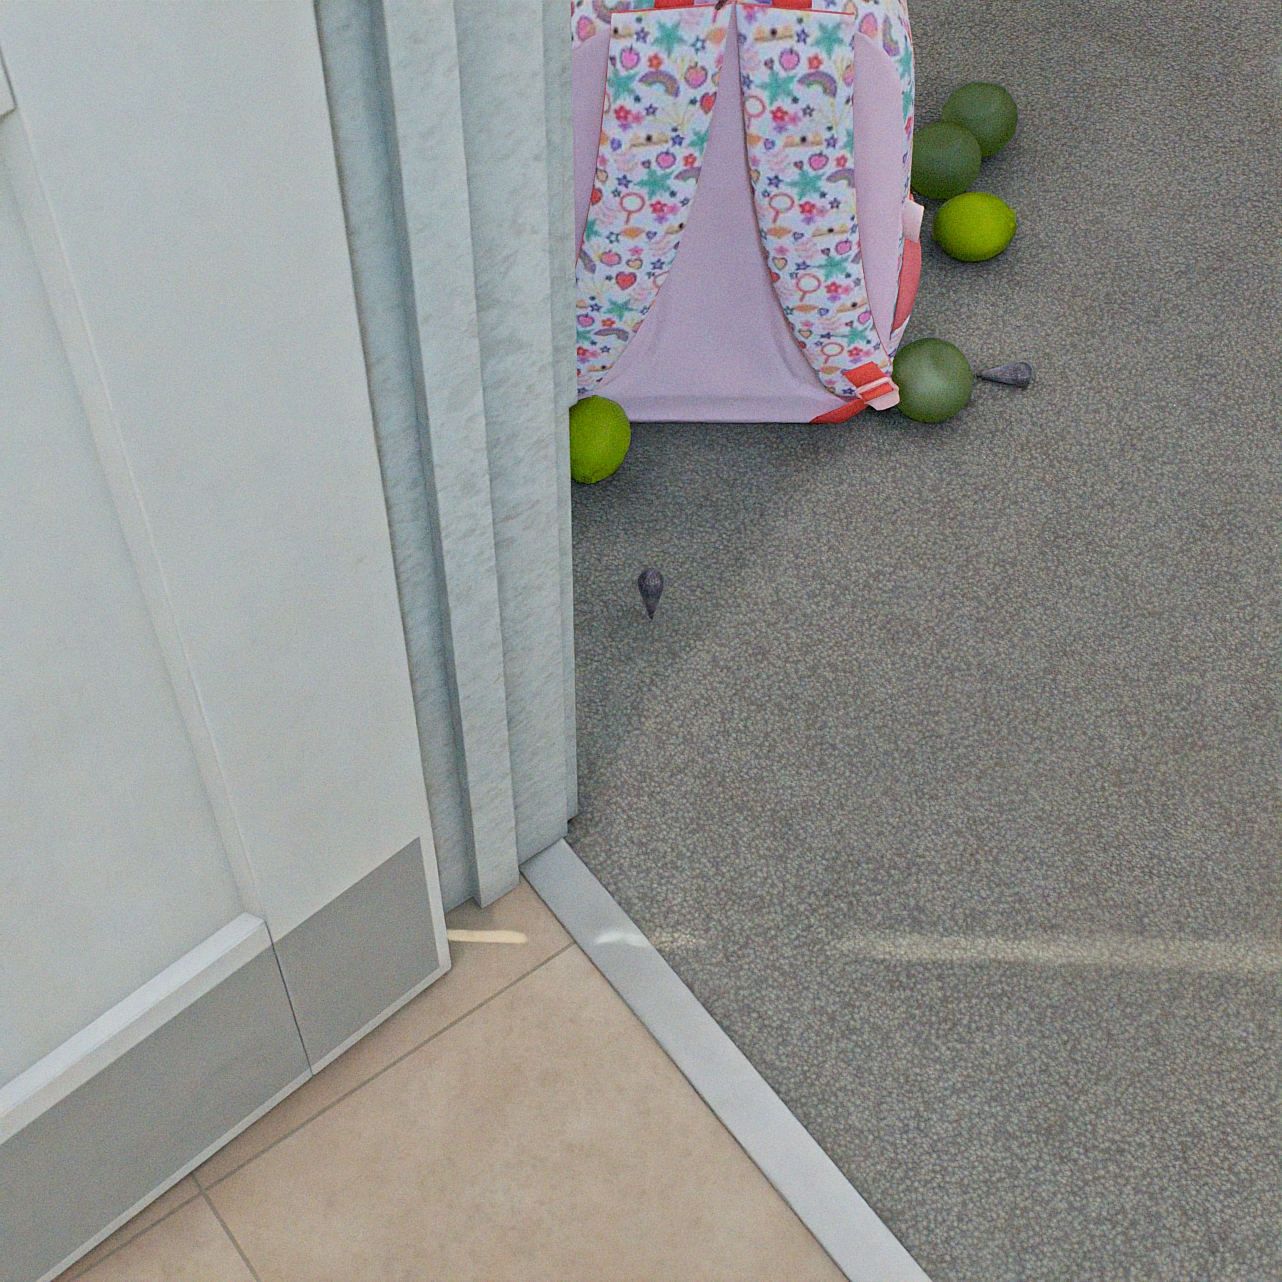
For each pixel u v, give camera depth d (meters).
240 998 1.080
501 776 1.186
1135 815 1.348
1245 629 1.447
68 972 0.957
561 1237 1.164
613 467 1.498
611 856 1.322
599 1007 1.255
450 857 1.243
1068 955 1.282
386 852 1.093
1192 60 1.859
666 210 1.334
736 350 1.488
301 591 0.874
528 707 1.174
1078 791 1.359
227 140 0.672
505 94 0.807
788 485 1.527
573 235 1.181
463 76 0.784
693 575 1.471
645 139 1.290
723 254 1.407
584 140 1.321
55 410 0.710
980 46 1.868
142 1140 1.104
